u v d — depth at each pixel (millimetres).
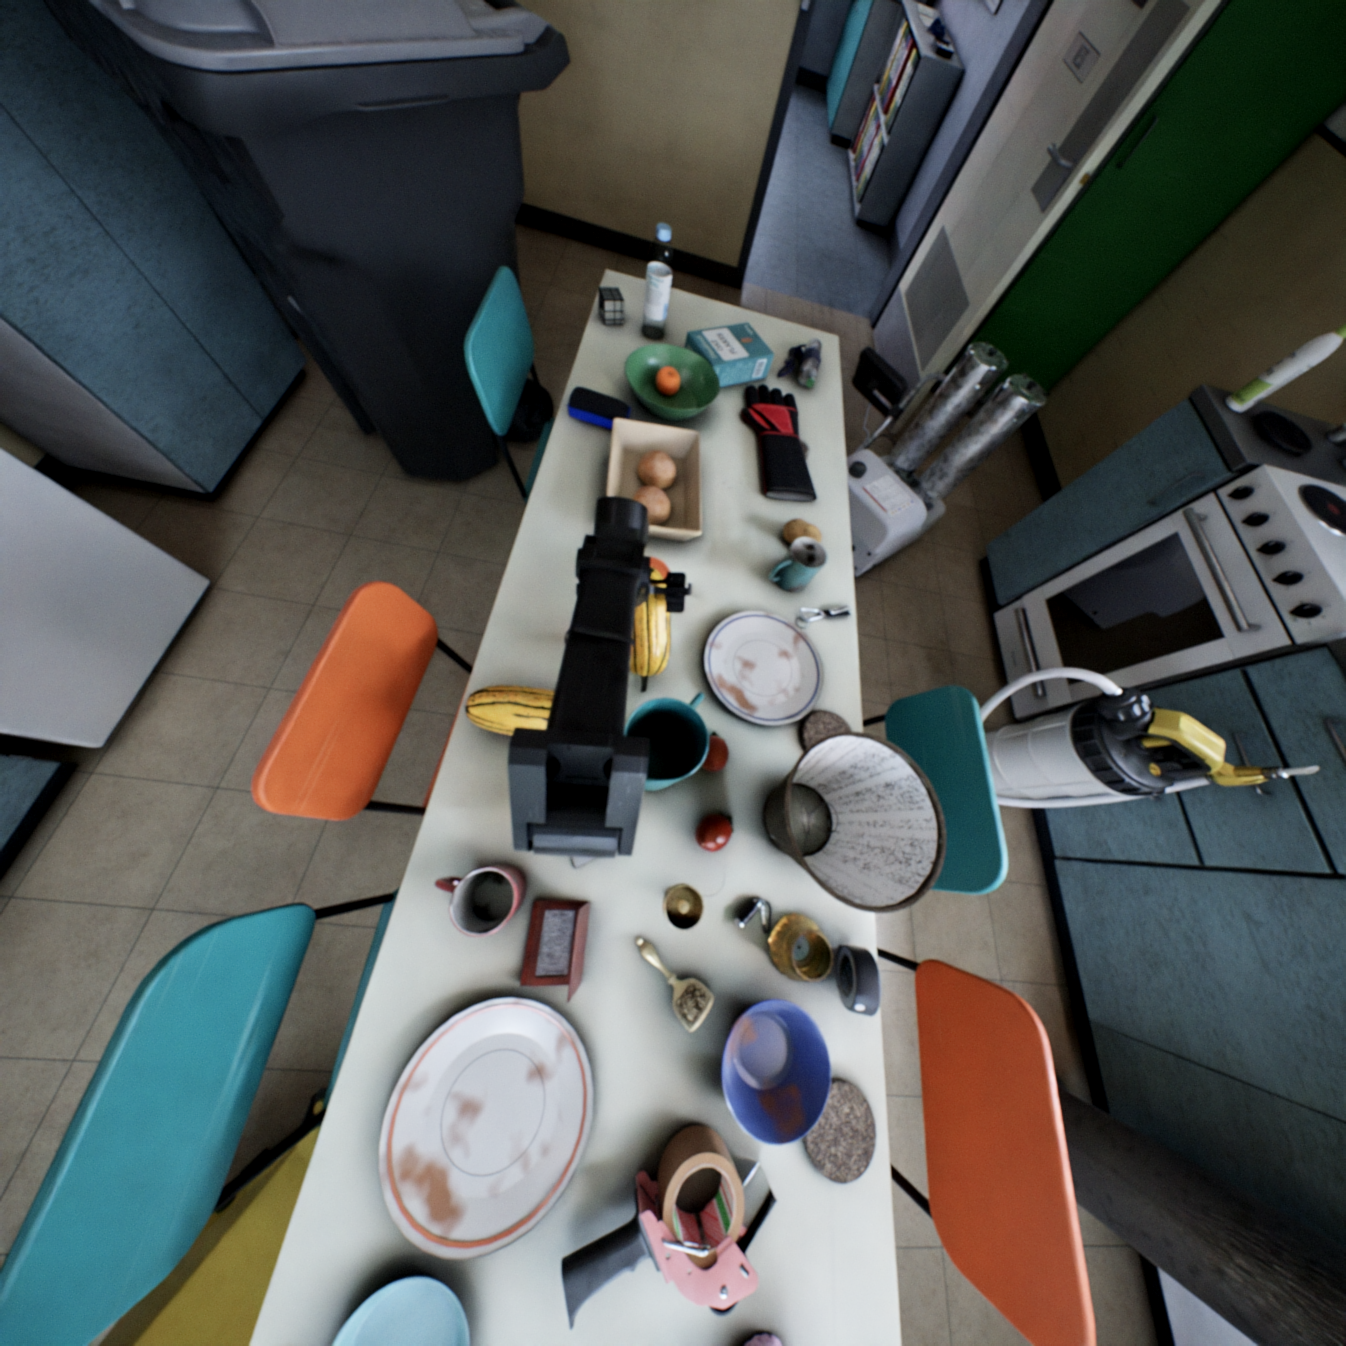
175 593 1266
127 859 1108
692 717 571
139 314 1184
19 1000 981
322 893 1156
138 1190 428
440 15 831
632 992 583
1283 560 1081
